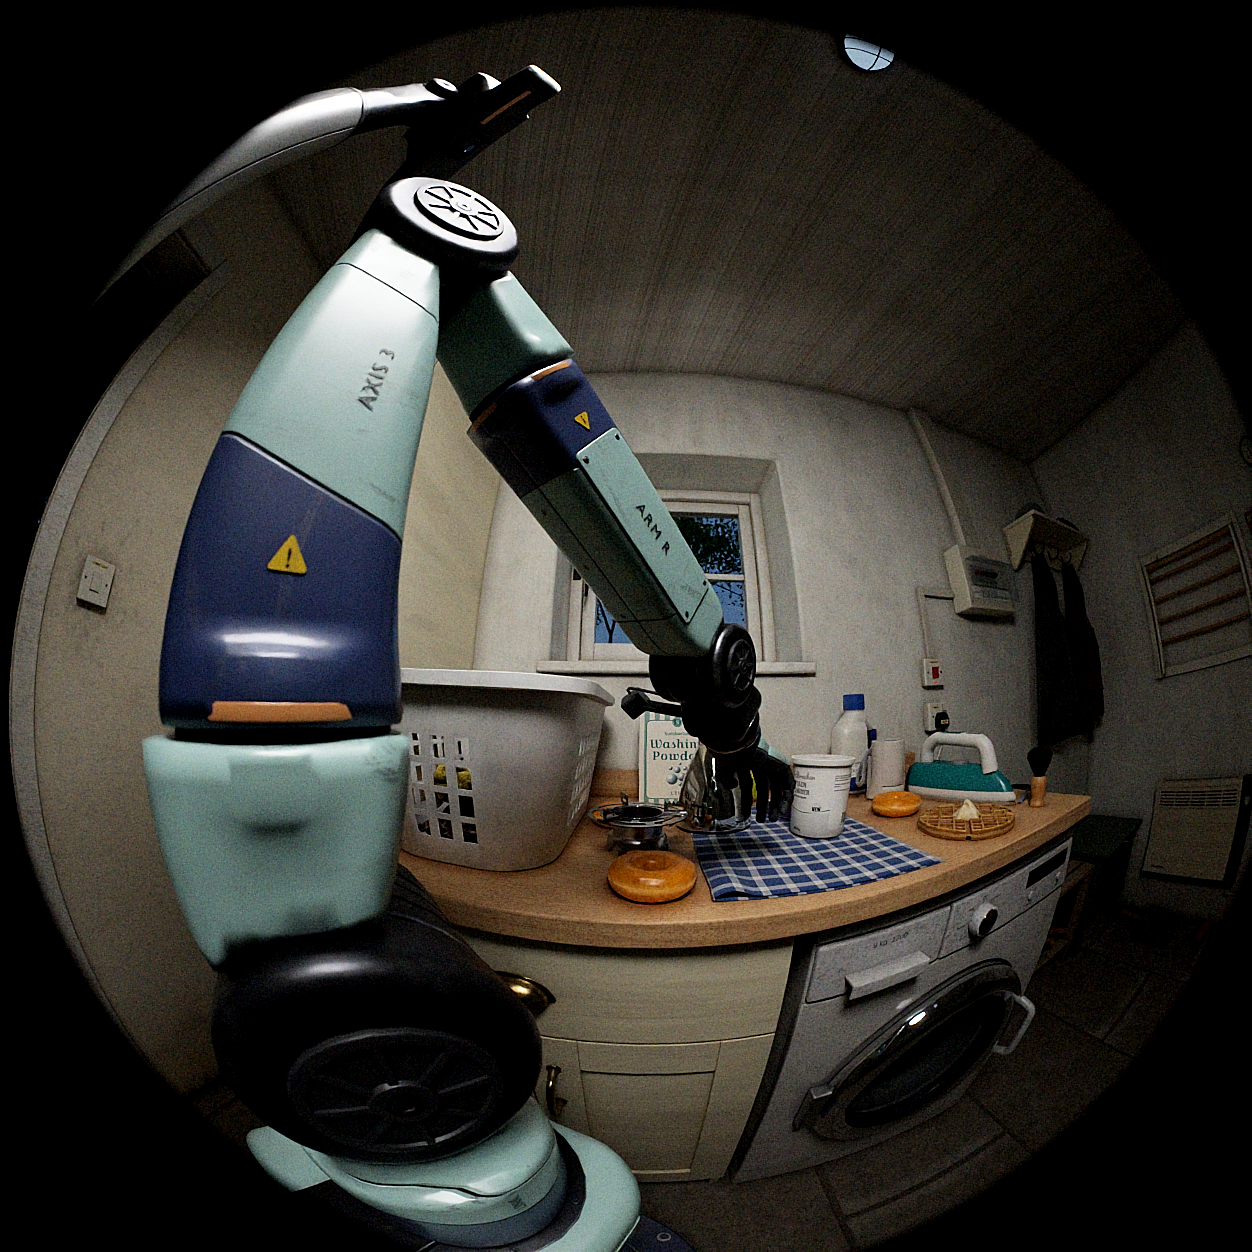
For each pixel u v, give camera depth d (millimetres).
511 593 1011
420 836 379
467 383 169
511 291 136
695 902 330
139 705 256
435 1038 50
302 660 64
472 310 134
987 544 1043
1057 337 405
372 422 84
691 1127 223
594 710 616
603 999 285
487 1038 62
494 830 382
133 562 229
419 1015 52
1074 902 479
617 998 286
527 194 435
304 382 62
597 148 309
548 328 158
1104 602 794
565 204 489
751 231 563
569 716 436
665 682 310
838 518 1051
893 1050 210
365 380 80
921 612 976
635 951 300
